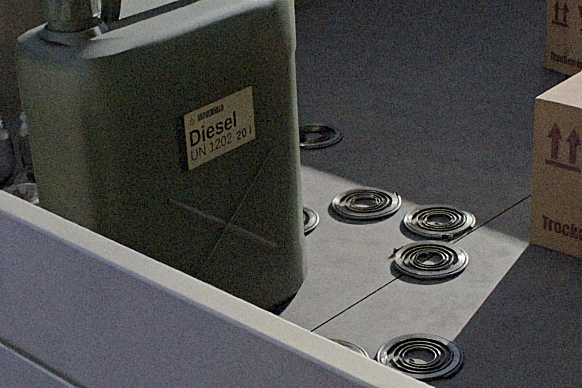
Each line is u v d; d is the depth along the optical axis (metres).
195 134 1.409
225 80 1.421
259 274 1.564
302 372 0.804
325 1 2.808
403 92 2.284
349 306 1.616
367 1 2.793
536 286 1.638
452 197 1.886
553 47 2.324
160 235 1.412
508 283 1.648
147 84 1.331
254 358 0.835
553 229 1.706
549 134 1.649
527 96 2.236
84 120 1.314
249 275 1.551
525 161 1.989
